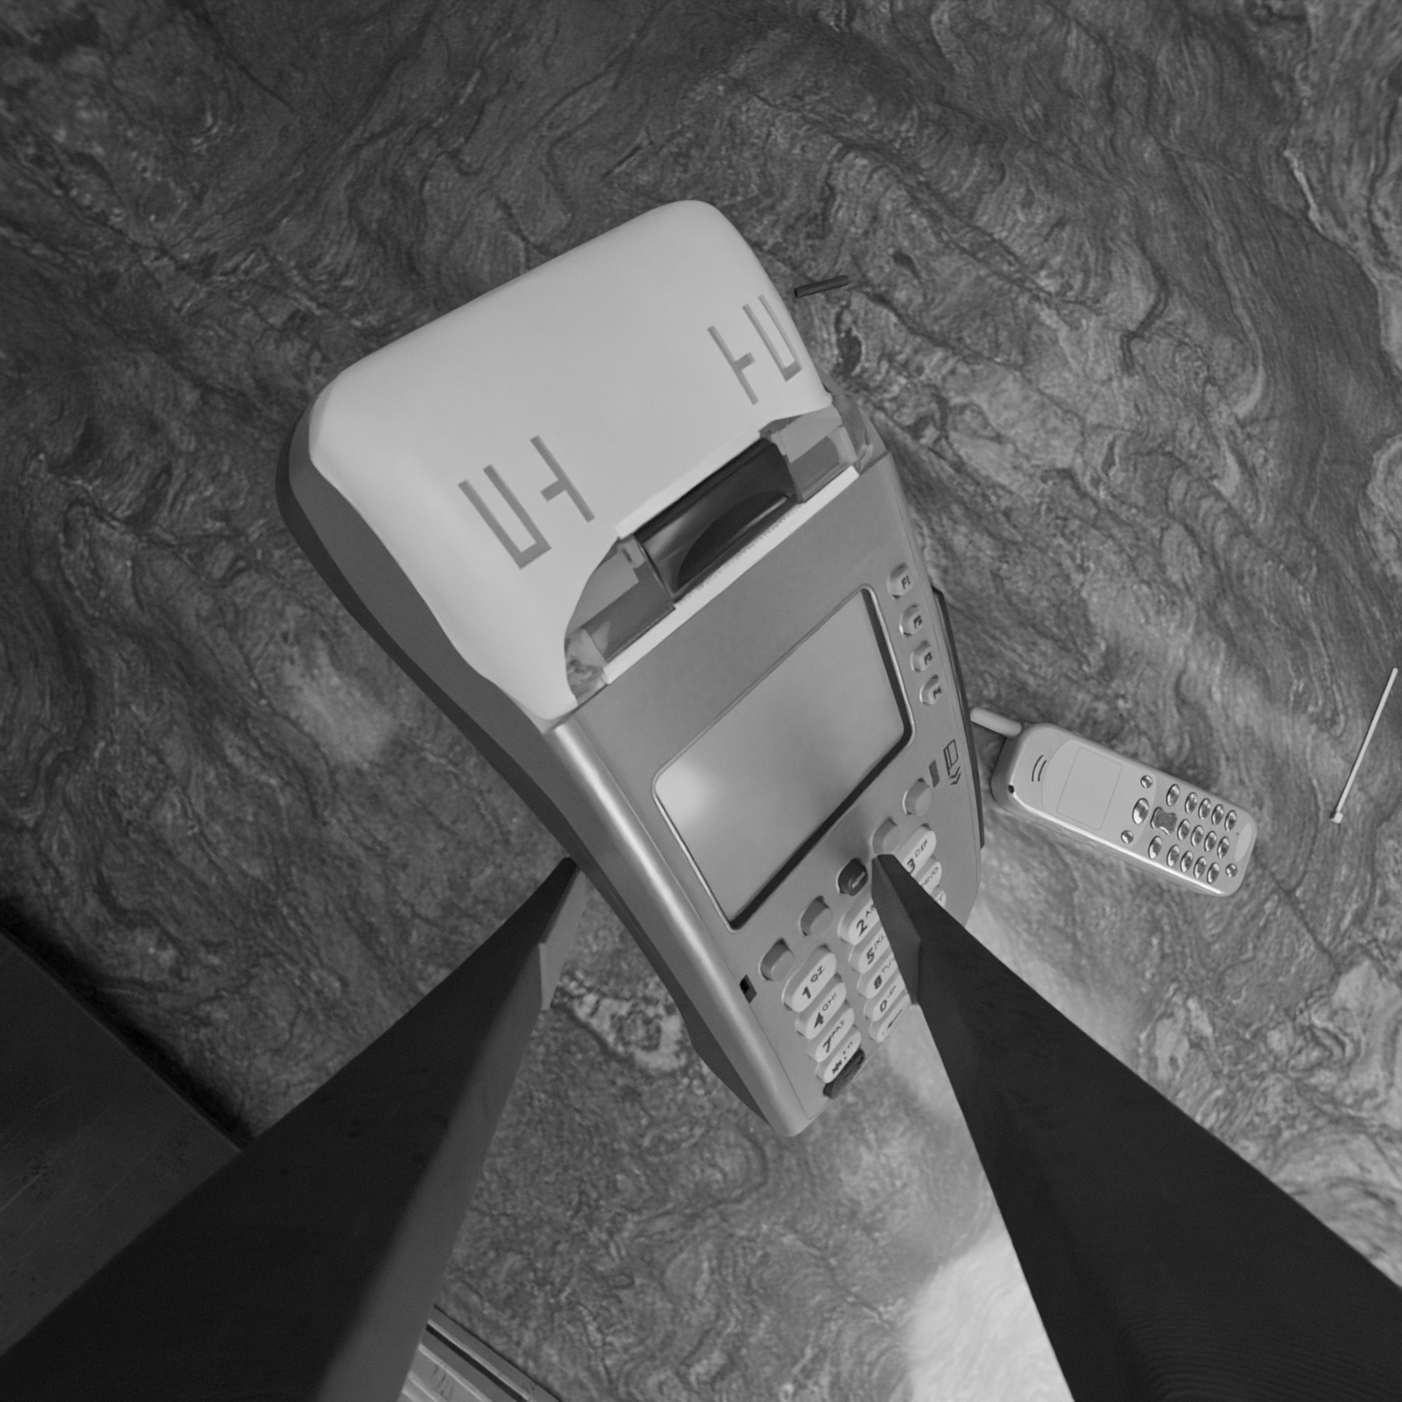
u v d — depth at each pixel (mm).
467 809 416
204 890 407
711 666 132
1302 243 474
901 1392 381
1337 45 491
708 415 124
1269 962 414
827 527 143
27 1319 346
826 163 470
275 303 450
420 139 467
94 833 409
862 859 172
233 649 424
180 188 460
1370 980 414
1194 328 462
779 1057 172
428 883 410
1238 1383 56
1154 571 441
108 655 421
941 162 472
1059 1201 74
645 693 125
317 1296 62
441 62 475
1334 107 486
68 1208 351
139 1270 65
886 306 458
